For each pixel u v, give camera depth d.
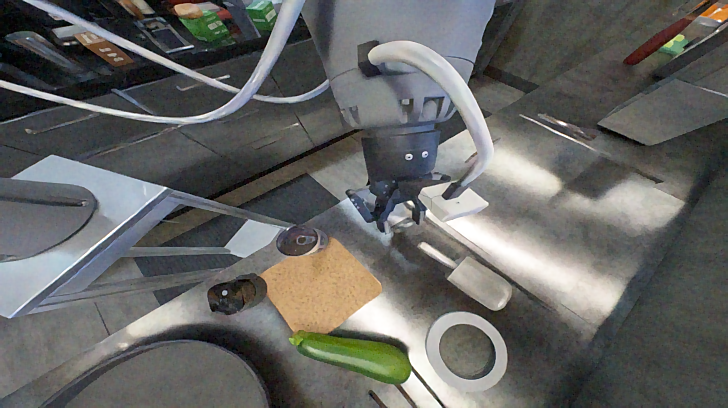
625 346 0.268
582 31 1.465
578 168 0.422
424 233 0.353
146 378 0.245
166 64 0.118
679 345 0.236
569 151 0.446
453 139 0.472
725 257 0.287
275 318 0.283
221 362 0.255
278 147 1.198
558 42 1.594
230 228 1.225
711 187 0.418
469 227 0.348
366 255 0.331
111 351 0.260
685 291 0.281
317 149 1.541
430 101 0.100
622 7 1.276
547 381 0.259
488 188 0.390
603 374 0.257
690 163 0.458
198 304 0.289
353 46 0.079
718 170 0.448
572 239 0.349
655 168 0.447
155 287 0.457
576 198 0.391
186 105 0.736
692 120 0.393
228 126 0.901
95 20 0.629
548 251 0.337
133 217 0.359
